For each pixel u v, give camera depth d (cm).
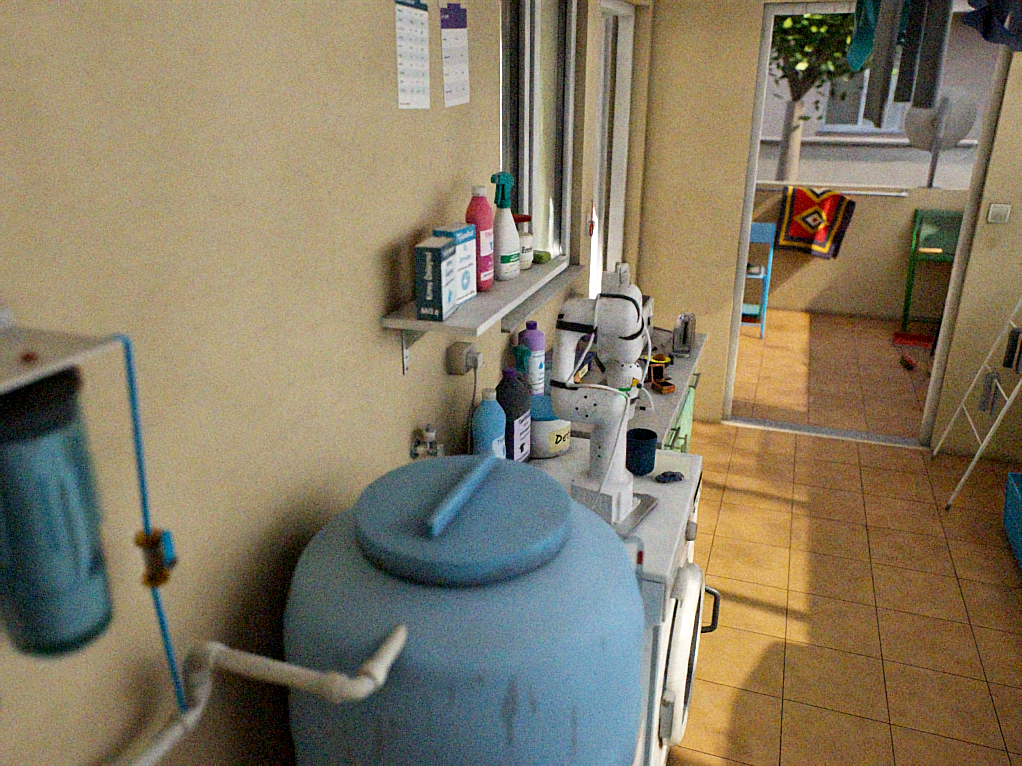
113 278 99.6
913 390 498.5
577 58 292.1
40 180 88.7
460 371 201.6
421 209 178.2
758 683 259.7
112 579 105.4
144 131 101.6
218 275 117.6
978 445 410.6
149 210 103.8
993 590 307.0
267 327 130.2
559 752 115.3
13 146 85.3
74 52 91.0
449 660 109.4
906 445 425.1
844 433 438.0
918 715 247.5
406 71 164.1
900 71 177.9
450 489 132.4
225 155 116.1
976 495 375.4
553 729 113.2
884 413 464.9
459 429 215.6
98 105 94.7
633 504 190.3
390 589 117.8
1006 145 364.8
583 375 271.2
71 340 82.1
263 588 137.9
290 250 133.6
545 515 125.2
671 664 186.1
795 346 578.3
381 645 111.7
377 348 166.4
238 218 120.4
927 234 604.2
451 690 108.9
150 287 105.5
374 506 127.8
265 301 128.9
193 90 108.7
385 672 105.7
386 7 154.0
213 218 115.2
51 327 92.1
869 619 290.3
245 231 122.2
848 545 335.3
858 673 264.4
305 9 130.1
